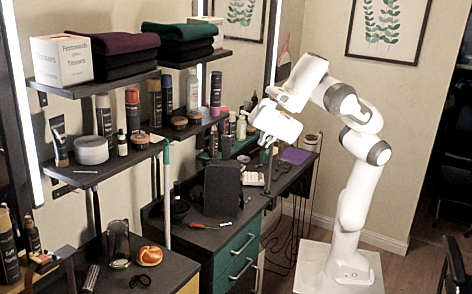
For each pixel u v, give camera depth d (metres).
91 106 1.473
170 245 1.840
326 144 3.131
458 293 1.817
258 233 2.092
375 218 3.120
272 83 2.656
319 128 3.118
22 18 1.176
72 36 1.184
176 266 1.608
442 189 3.872
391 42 2.649
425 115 2.695
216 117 1.817
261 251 2.268
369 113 1.361
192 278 1.603
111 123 1.451
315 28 2.885
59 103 1.355
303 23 2.918
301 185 2.605
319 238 3.239
